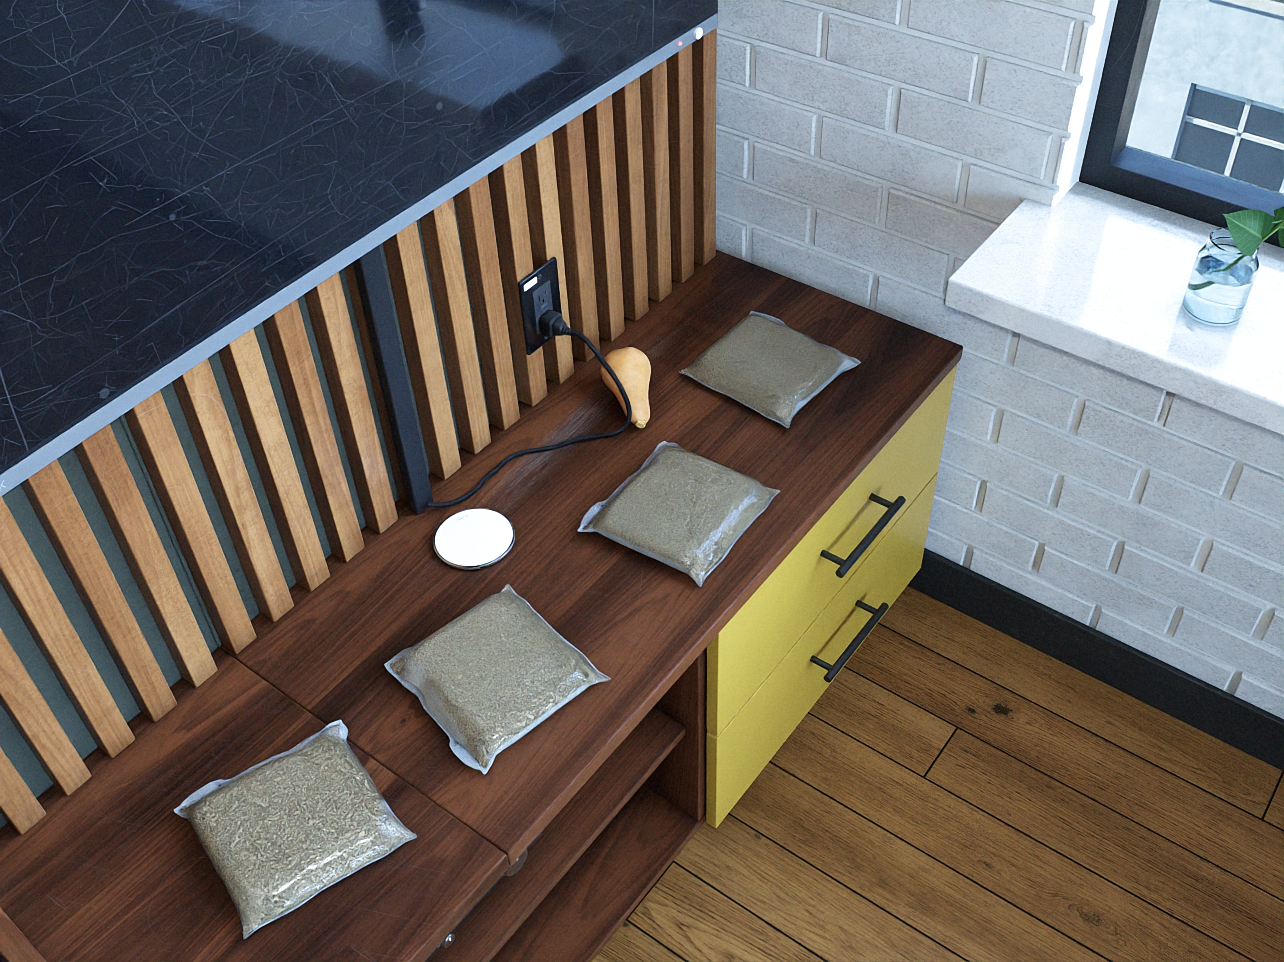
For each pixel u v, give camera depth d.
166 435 1.209
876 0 1.579
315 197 1.138
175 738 1.344
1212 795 1.874
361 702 1.371
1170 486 1.738
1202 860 1.797
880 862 1.818
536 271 1.585
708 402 1.710
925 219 1.732
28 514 1.147
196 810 1.247
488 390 1.648
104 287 0.994
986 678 2.048
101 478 1.165
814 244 1.887
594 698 1.365
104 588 1.222
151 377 1.068
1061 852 1.817
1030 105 1.534
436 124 1.227
